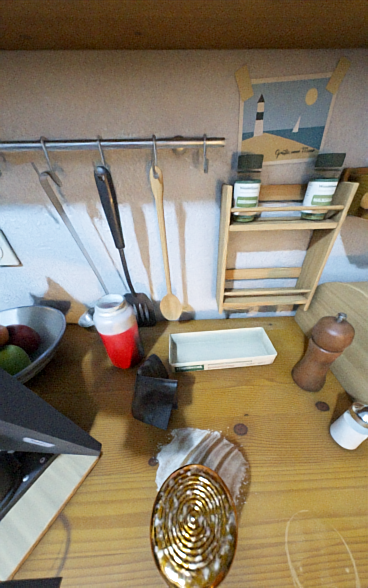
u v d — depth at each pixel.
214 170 0.342
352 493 0.248
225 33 0.228
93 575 0.201
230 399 0.351
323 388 0.365
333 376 0.386
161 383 0.294
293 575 0.199
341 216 0.334
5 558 0.205
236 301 0.441
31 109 0.288
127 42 0.241
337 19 0.209
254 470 0.269
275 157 0.333
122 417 0.329
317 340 0.305
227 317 0.546
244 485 0.256
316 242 0.401
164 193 0.360
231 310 0.531
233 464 0.274
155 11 0.194
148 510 0.239
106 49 0.254
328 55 0.269
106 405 0.346
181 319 0.543
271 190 0.357
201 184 0.354
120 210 0.373
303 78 0.280
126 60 0.264
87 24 0.209
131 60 0.264
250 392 0.361
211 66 0.271
